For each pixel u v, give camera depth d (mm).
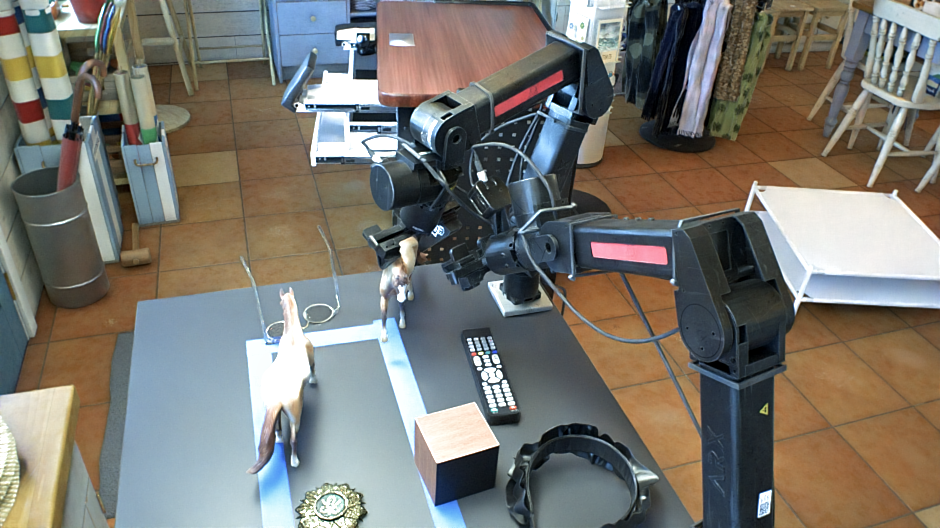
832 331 2598
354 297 1215
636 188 3429
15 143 2374
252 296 1201
